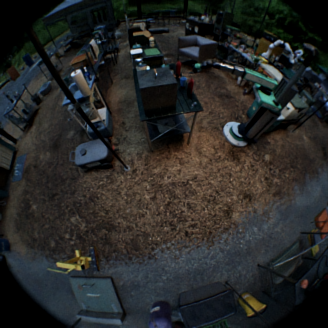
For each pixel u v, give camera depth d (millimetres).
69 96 501
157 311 779
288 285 909
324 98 3111
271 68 1638
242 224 1366
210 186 1561
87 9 3354
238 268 1136
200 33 2710
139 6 5246
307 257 1016
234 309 701
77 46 3969
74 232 1256
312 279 462
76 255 1099
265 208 1436
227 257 1206
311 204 1414
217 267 1159
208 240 1300
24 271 823
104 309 814
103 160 1475
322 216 1241
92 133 1588
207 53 2249
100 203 1436
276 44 1691
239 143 1771
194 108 1120
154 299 983
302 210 1387
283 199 1477
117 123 1924
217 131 1901
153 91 864
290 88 761
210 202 1482
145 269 1148
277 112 1037
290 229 1286
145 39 1511
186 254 1235
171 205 1463
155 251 1244
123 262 1167
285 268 988
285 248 1179
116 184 1542
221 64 955
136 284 1060
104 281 993
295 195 1493
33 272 870
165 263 1188
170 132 1547
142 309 908
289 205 1435
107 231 1305
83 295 861
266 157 1749
